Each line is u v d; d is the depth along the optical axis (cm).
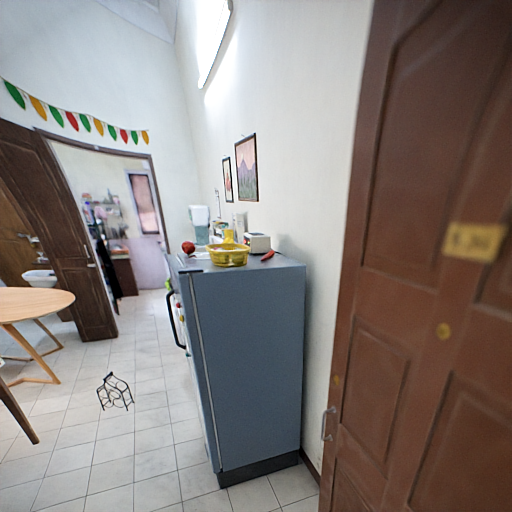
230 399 177.2
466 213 55.5
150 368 363.8
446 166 58.2
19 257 566.6
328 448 134.6
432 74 60.3
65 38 327.4
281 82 153.9
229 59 211.5
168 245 417.3
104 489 214.3
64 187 346.1
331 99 120.9
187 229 417.9
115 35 333.6
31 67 327.4
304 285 159.7
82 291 395.6
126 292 611.8
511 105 49.4
